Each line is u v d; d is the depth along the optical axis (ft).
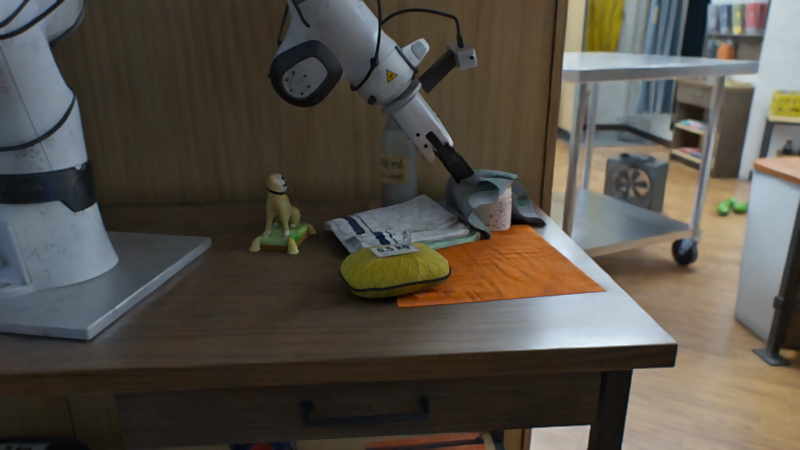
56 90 2.263
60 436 4.168
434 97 3.614
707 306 7.718
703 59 8.326
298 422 2.179
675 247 9.076
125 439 2.145
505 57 3.571
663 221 9.020
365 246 2.791
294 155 3.661
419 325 2.194
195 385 1.970
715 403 5.756
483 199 2.999
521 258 2.801
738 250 9.608
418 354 2.005
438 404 2.202
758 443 5.209
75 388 1.939
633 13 19.031
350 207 3.592
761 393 5.910
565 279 2.578
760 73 13.197
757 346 6.766
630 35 19.247
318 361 1.978
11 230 2.274
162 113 3.519
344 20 2.649
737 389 5.975
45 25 2.183
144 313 2.286
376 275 2.323
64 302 2.265
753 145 13.656
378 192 3.779
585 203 9.917
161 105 3.504
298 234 2.986
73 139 2.374
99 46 3.374
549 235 3.119
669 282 8.429
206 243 2.907
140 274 2.517
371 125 3.639
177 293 2.454
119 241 2.896
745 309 7.194
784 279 6.231
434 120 2.882
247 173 3.674
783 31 12.786
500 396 2.212
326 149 3.665
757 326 6.991
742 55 13.887
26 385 1.922
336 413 2.180
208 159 3.627
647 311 7.585
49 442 3.742
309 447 4.105
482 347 2.046
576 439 5.260
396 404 2.188
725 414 5.594
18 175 2.261
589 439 2.395
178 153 3.602
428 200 3.233
